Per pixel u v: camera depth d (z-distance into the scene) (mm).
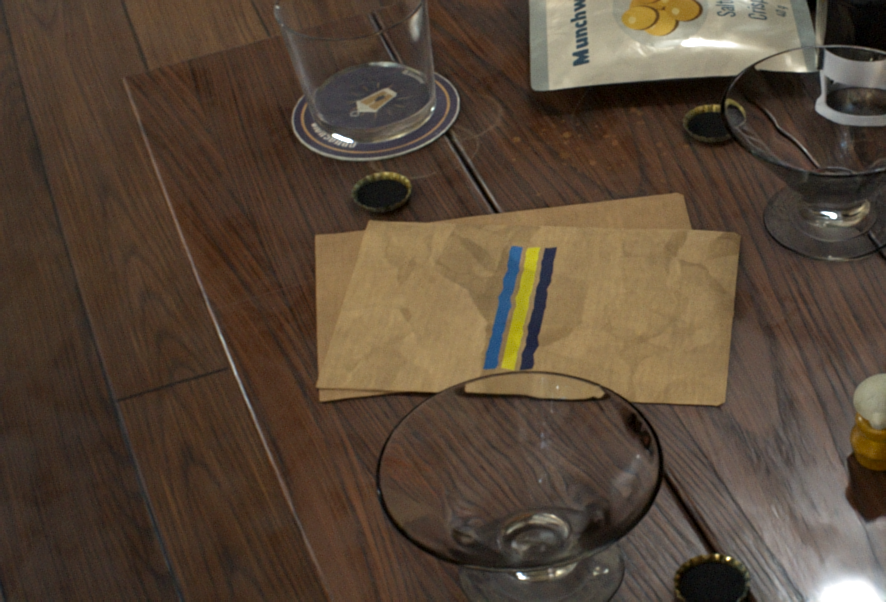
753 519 730
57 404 1694
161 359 1742
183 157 932
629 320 822
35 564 1534
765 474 749
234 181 914
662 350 806
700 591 699
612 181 905
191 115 961
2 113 2079
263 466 1628
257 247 873
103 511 1585
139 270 1848
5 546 1550
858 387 722
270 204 899
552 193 899
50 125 2056
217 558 1541
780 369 798
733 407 781
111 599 1503
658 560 715
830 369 797
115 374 1726
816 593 699
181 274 1842
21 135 2043
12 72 2147
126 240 1887
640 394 786
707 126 933
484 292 840
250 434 1661
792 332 816
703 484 746
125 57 2161
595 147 927
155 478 1617
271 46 1010
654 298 833
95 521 1575
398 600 701
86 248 1878
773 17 973
